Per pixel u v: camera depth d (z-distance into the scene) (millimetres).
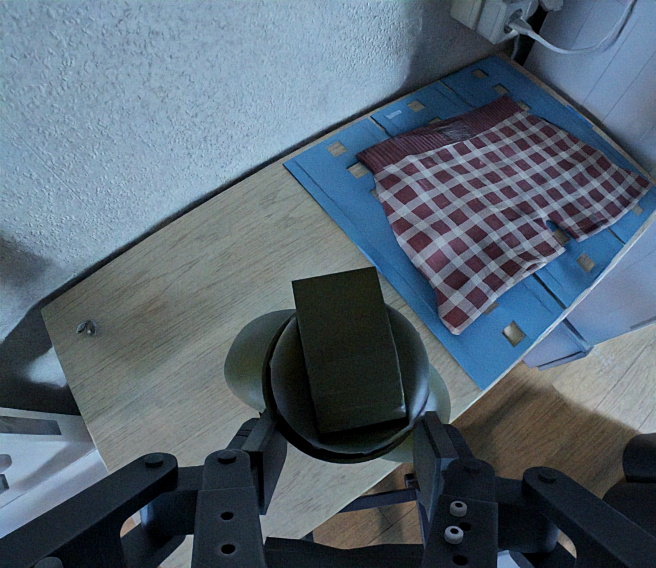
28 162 303
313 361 96
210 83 370
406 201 481
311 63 430
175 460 90
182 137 405
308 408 96
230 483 82
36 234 370
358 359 96
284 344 102
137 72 308
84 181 364
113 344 425
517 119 542
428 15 468
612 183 497
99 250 457
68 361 416
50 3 215
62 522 61
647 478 1006
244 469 88
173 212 495
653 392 1236
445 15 486
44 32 228
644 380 1255
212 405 399
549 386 1262
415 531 1096
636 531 57
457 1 464
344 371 96
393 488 1150
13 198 319
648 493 915
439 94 571
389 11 425
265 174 514
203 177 479
